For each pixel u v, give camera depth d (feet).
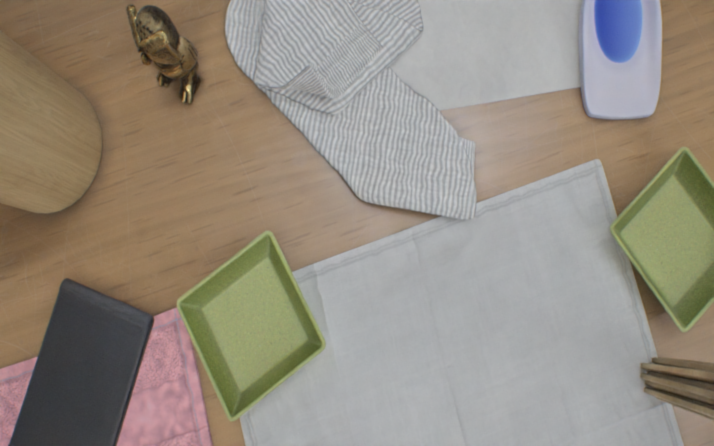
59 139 1.120
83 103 1.251
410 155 1.273
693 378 1.071
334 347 1.251
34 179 1.101
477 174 1.305
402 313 1.264
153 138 1.313
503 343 1.257
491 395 1.243
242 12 1.325
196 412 1.228
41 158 1.084
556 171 1.306
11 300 1.267
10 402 1.229
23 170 1.056
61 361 1.204
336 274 1.274
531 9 1.352
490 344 1.256
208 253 1.281
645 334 1.260
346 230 1.288
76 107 1.198
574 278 1.274
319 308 1.261
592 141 1.315
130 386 1.206
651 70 1.305
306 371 1.248
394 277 1.273
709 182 1.238
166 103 1.323
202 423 1.225
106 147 1.310
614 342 1.258
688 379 1.085
